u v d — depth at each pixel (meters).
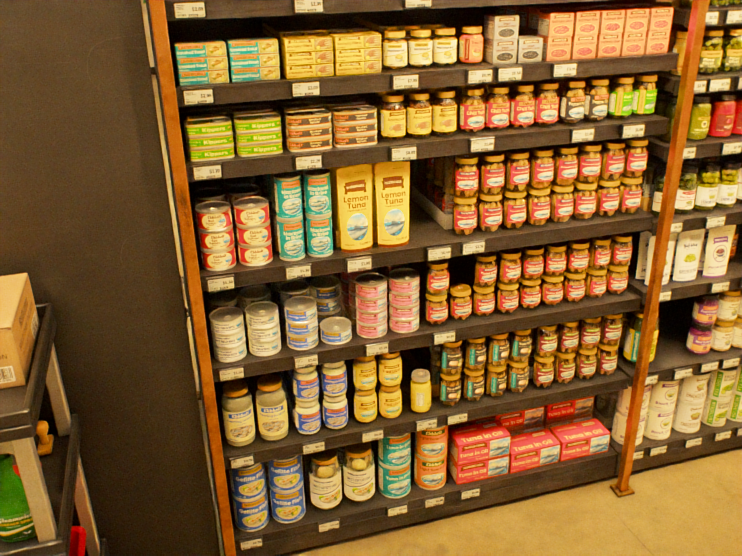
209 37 1.954
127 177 1.639
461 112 1.847
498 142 1.862
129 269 1.725
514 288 2.085
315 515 2.218
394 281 1.980
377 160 1.787
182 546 2.099
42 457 1.723
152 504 2.011
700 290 2.270
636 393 2.282
